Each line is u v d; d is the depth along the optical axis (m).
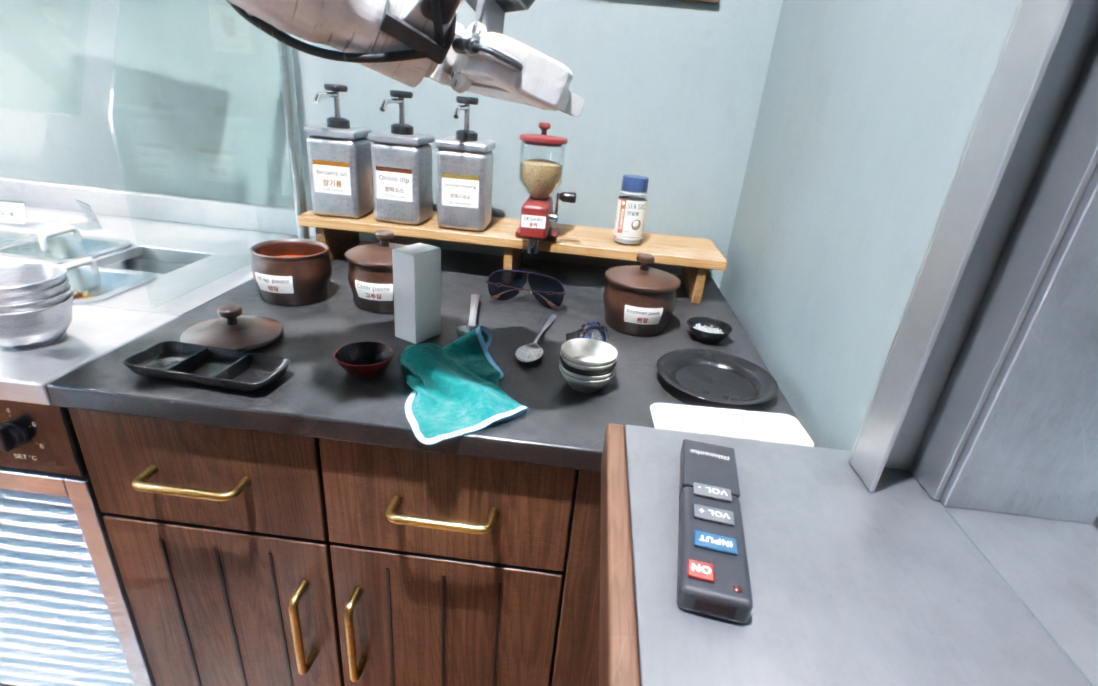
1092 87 0.357
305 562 0.736
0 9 1.173
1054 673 0.323
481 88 0.544
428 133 1.204
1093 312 0.384
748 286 1.067
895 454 0.496
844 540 0.411
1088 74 0.361
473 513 0.678
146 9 1.150
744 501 0.442
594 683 0.786
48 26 1.179
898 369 0.444
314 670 0.825
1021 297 0.395
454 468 0.653
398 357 0.773
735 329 0.988
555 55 1.123
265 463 0.673
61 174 1.309
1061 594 0.380
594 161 1.200
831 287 0.711
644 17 1.084
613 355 0.727
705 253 1.090
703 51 1.099
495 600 0.735
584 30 1.101
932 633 0.342
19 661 0.890
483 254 1.292
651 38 1.097
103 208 1.312
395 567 0.726
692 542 0.369
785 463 0.496
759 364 0.858
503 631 0.758
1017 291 0.400
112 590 0.790
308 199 1.285
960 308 0.438
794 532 0.414
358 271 0.879
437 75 0.542
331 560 0.732
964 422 0.438
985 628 0.349
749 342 0.937
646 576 0.363
